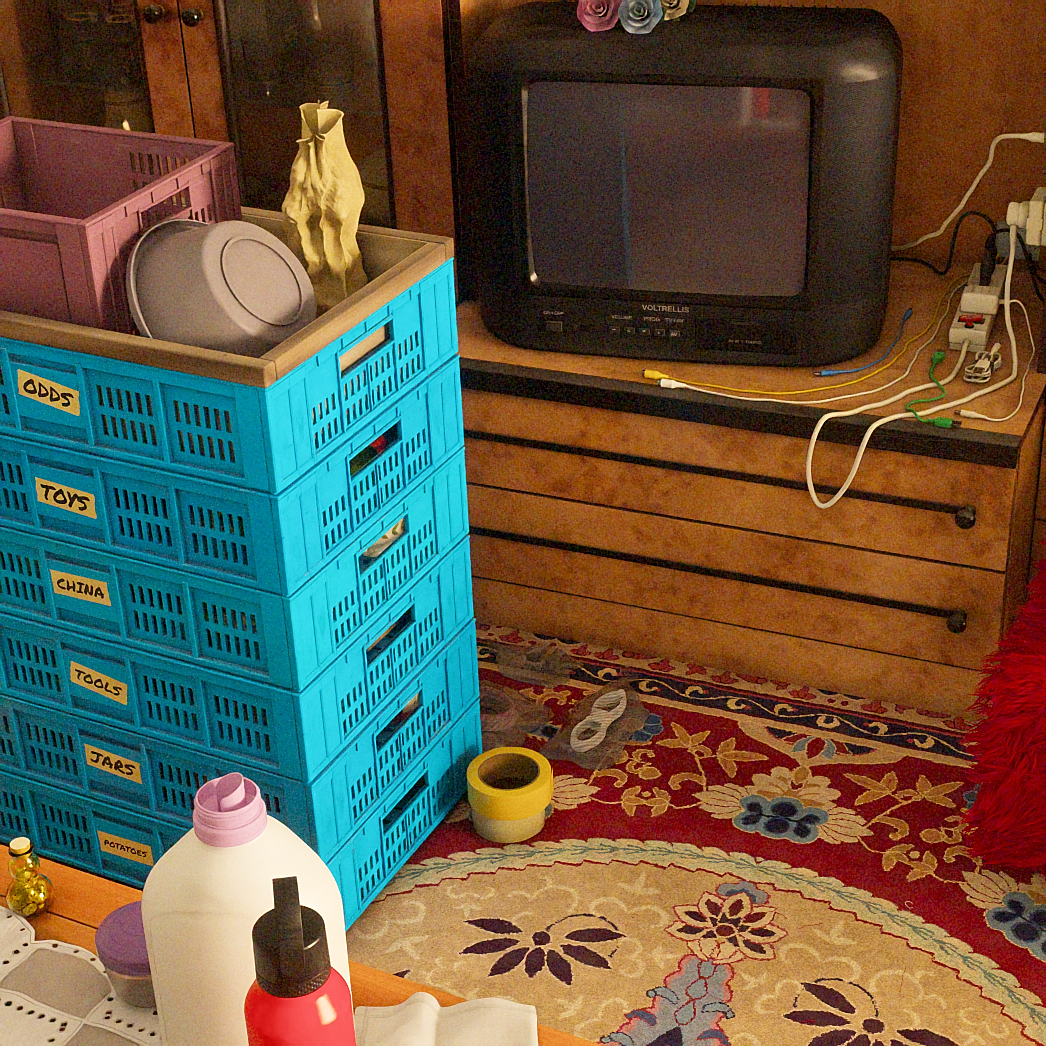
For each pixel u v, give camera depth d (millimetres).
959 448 2542
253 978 1418
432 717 2496
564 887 2464
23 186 2434
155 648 2253
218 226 2110
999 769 2274
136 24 2998
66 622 2308
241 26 3229
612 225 2711
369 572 2271
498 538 2935
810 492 2639
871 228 2664
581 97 2637
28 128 2387
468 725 2594
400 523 2409
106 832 2460
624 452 2771
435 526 2397
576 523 2864
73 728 2393
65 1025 1567
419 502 2350
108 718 2352
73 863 2520
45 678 2383
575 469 2819
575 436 2792
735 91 2581
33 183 2425
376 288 2153
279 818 2301
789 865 2485
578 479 2825
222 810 1402
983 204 3012
